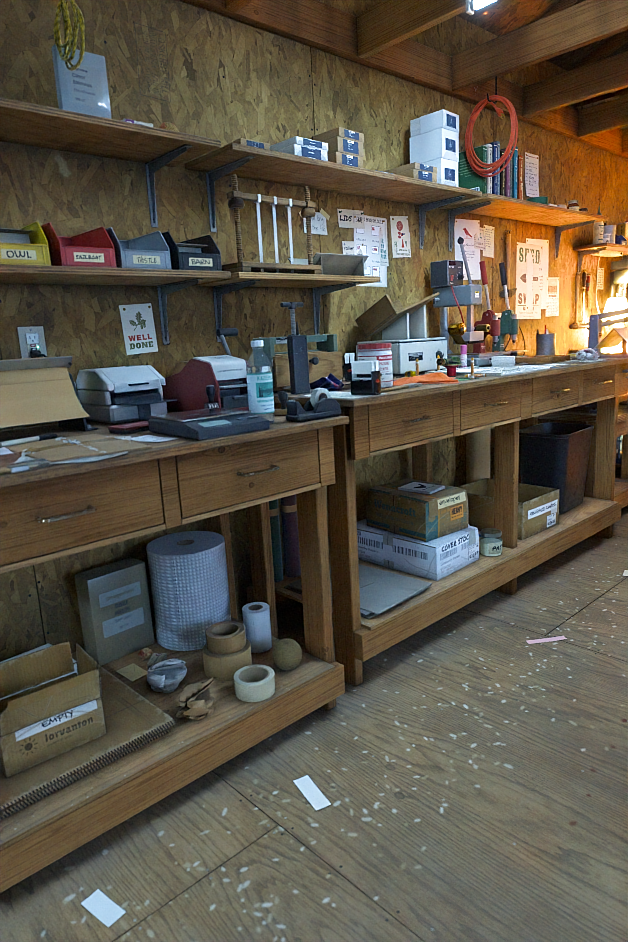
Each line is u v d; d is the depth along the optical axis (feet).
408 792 4.961
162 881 4.257
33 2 5.509
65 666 5.078
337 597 6.429
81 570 6.425
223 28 6.783
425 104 9.106
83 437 4.846
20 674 4.868
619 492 11.165
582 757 5.250
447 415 6.783
